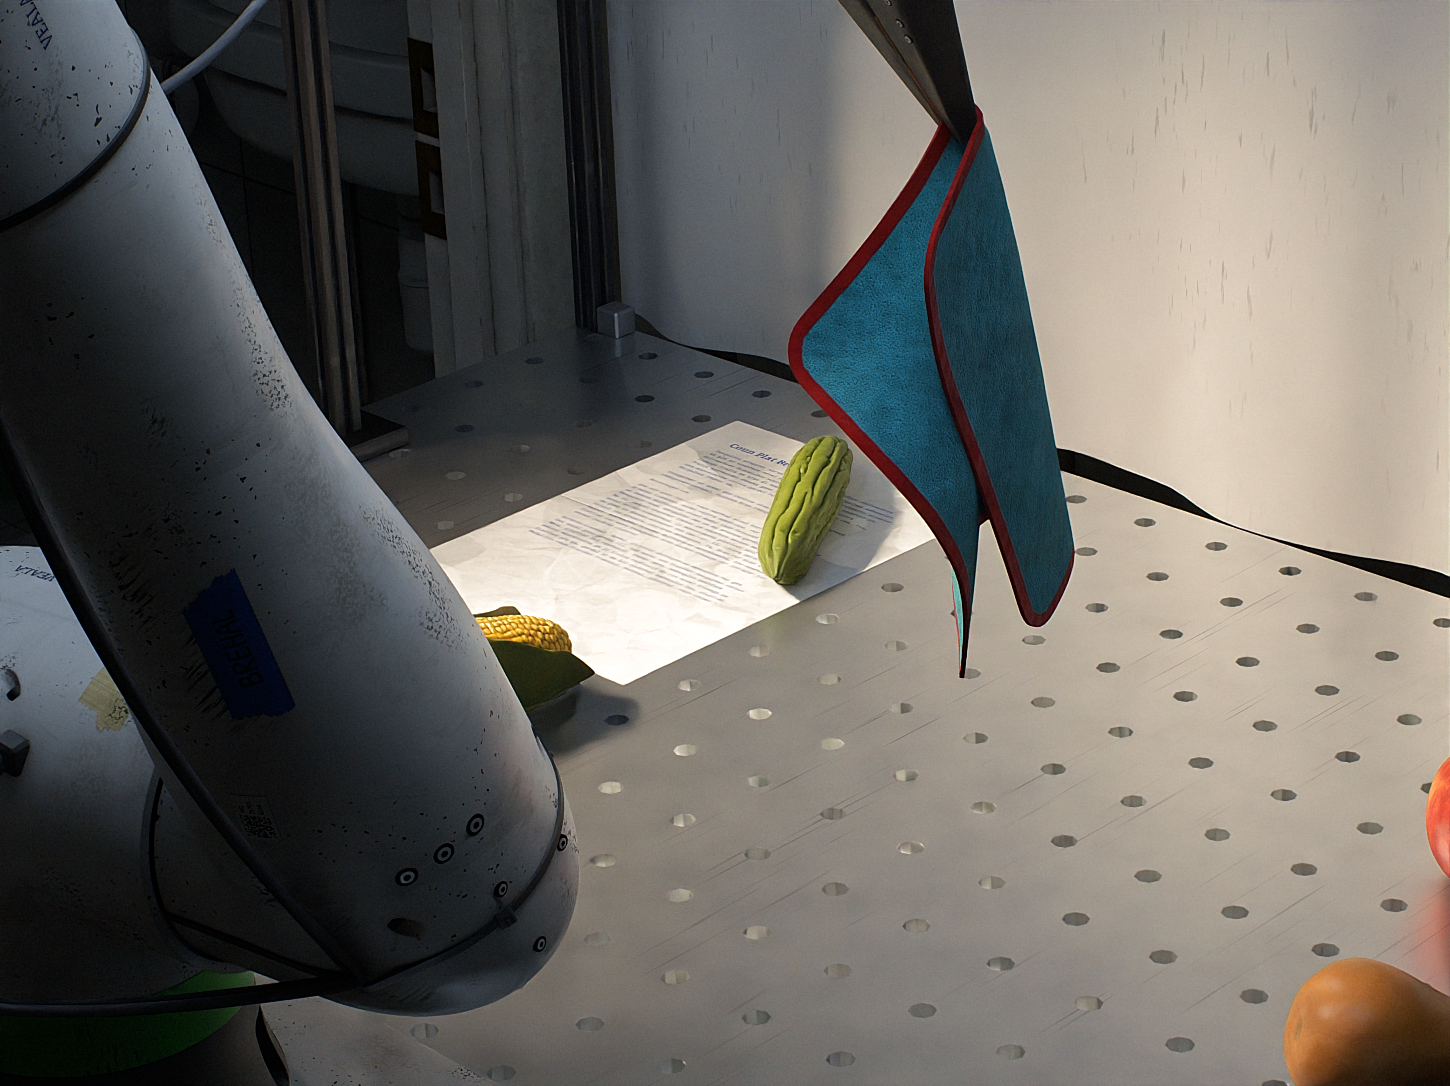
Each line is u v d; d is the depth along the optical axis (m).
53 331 1.063
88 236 1.047
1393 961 1.597
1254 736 1.798
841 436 2.174
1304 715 1.817
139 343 1.078
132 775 1.305
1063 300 2.102
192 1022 1.422
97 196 1.043
